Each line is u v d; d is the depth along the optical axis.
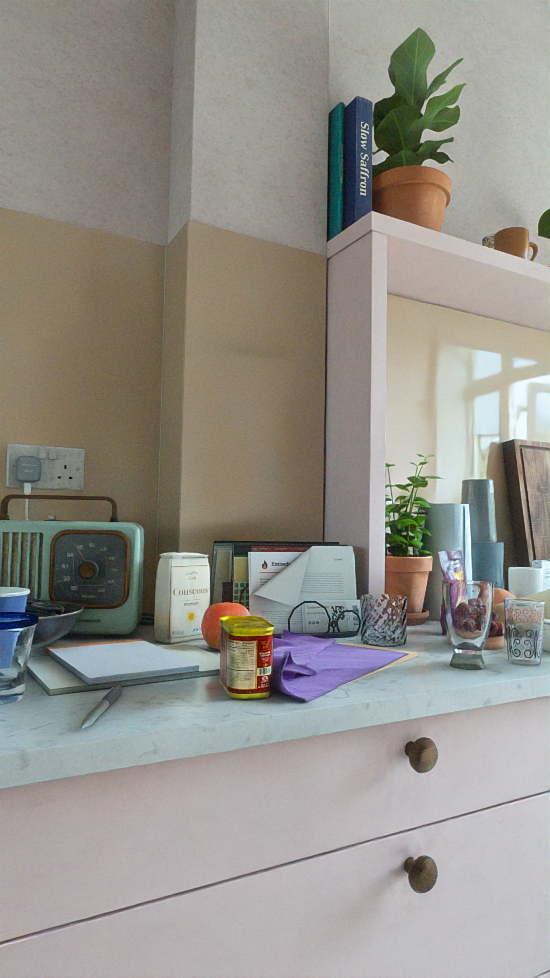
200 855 0.654
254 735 0.666
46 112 1.284
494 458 1.786
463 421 1.735
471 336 1.765
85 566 1.068
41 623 0.889
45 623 0.894
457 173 1.775
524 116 1.923
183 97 1.348
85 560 1.079
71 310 1.285
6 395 1.219
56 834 0.588
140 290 1.357
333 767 0.737
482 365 1.780
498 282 1.546
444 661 0.965
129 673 0.781
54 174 1.286
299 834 0.711
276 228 1.371
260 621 0.811
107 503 1.302
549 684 0.889
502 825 0.863
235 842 0.674
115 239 1.336
